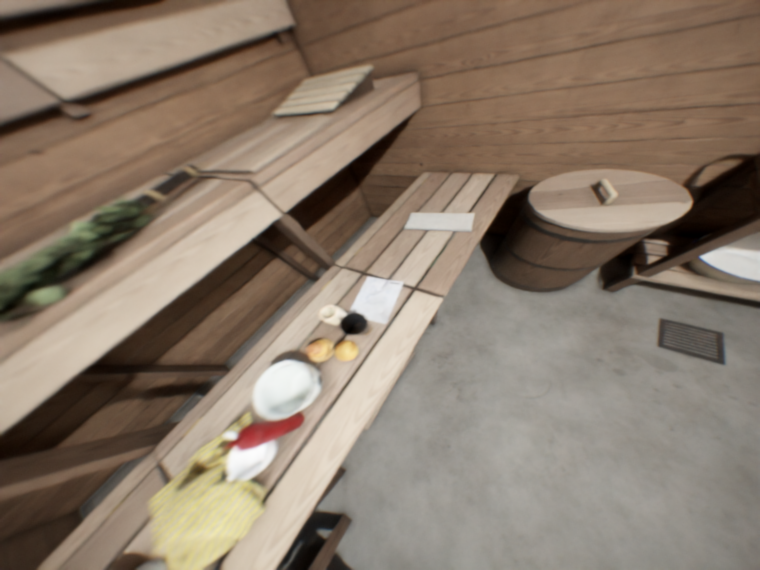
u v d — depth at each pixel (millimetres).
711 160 659
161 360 964
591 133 719
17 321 323
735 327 817
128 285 385
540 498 673
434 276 709
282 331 722
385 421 895
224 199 447
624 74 578
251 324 1289
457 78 734
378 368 568
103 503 525
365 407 519
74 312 349
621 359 839
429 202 967
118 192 648
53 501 869
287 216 597
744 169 632
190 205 457
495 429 798
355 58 807
